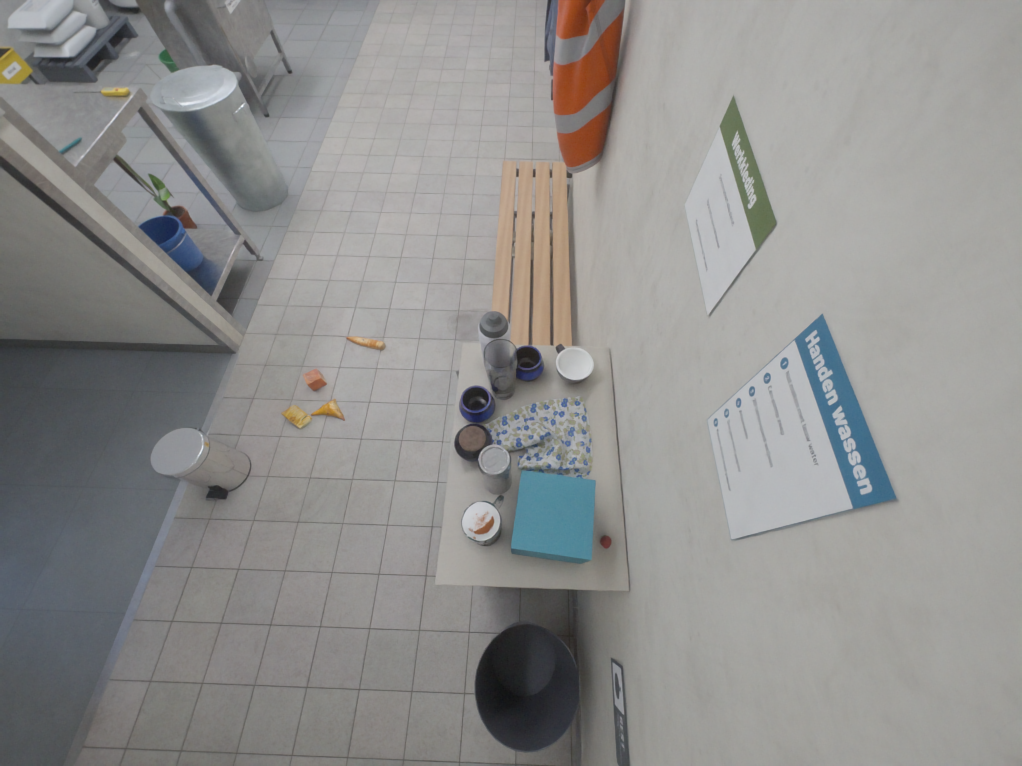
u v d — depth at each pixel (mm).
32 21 2919
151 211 2576
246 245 2282
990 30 204
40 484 1793
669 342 640
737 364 435
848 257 290
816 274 321
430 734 1409
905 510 241
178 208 2431
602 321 1195
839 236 298
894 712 244
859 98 284
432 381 2035
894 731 244
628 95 962
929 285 231
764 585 375
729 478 440
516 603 1592
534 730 1155
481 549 837
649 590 699
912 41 246
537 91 3211
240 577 1629
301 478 1811
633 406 835
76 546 1679
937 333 226
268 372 2054
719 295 476
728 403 447
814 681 309
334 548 1680
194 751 1388
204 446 1557
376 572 1640
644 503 741
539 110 3094
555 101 1105
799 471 330
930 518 226
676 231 625
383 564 1653
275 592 1606
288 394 1999
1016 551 187
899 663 242
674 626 584
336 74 3309
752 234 410
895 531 247
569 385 1010
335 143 2899
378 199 2637
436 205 2614
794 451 337
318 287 2304
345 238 2478
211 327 1927
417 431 1914
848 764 276
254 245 2319
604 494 888
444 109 3095
